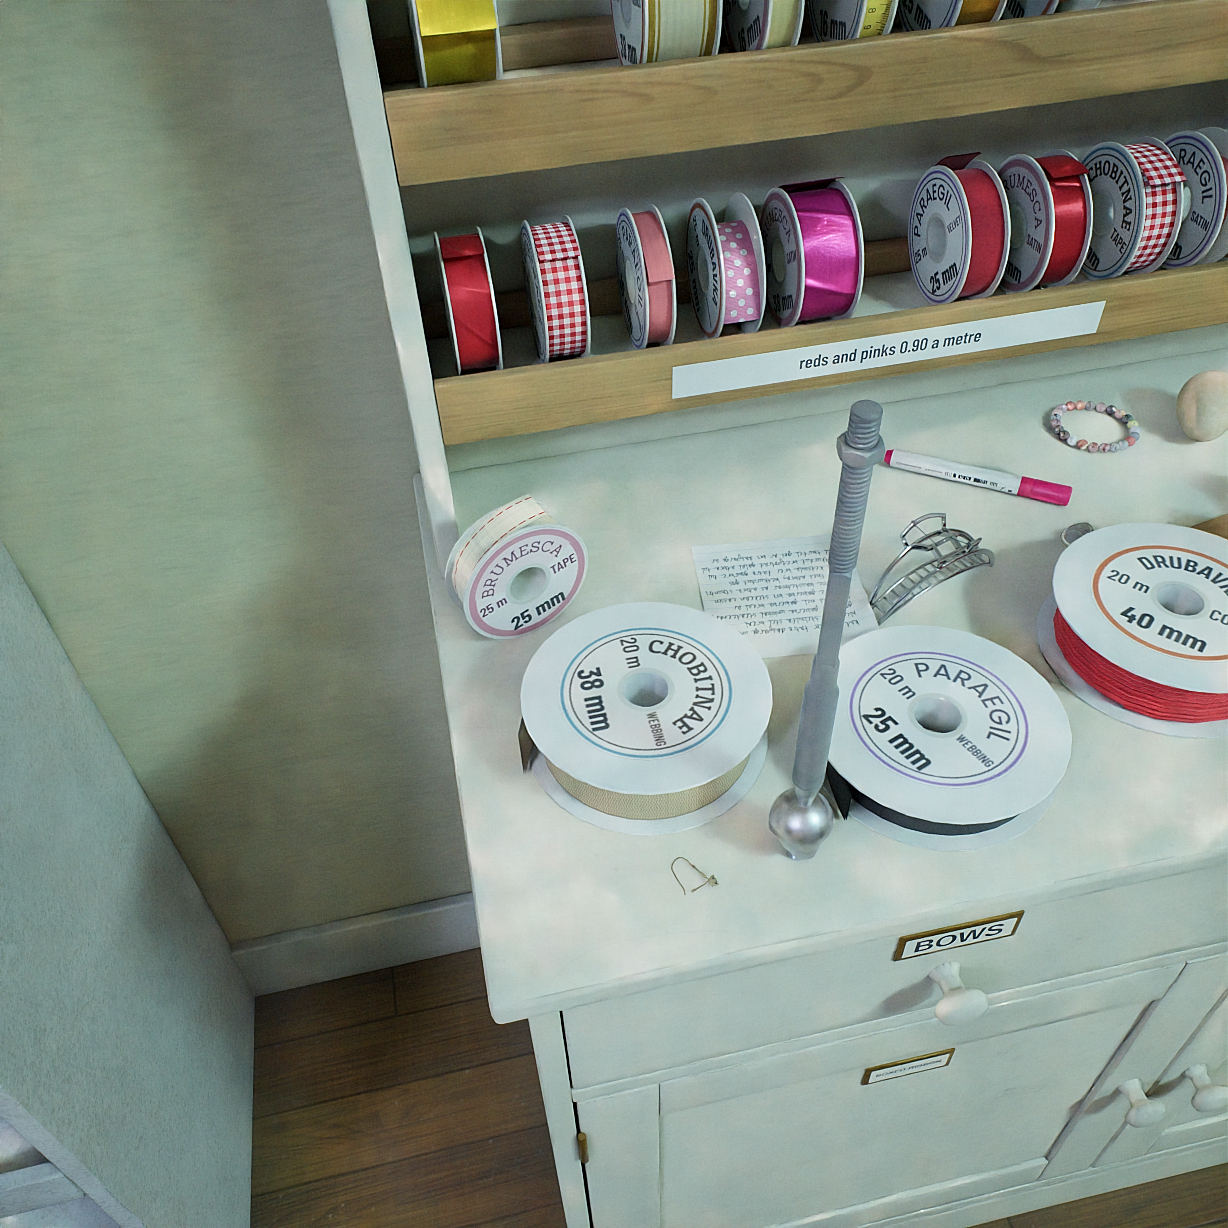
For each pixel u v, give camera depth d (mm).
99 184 684
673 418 886
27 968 759
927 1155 974
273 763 1088
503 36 647
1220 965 788
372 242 746
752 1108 806
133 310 743
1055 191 725
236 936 1282
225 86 662
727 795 647
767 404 897
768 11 588
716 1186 909
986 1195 1085
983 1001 669
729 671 662
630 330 756
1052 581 706
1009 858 614
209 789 1095
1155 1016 833
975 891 601
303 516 890
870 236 811
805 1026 709
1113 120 790
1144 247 751
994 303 726
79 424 792
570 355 753
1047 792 610
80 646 933
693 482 858
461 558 700
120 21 628
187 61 648
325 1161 1218
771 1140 862
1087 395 923
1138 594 695
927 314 720
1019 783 615
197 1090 1075
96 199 690
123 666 959
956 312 724
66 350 753
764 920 592
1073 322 750
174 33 637
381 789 1153
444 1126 1240
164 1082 988
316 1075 1285
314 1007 1343
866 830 630
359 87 551
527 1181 1197
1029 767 622
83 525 851
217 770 1078
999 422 901
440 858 1263
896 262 809
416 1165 1212
